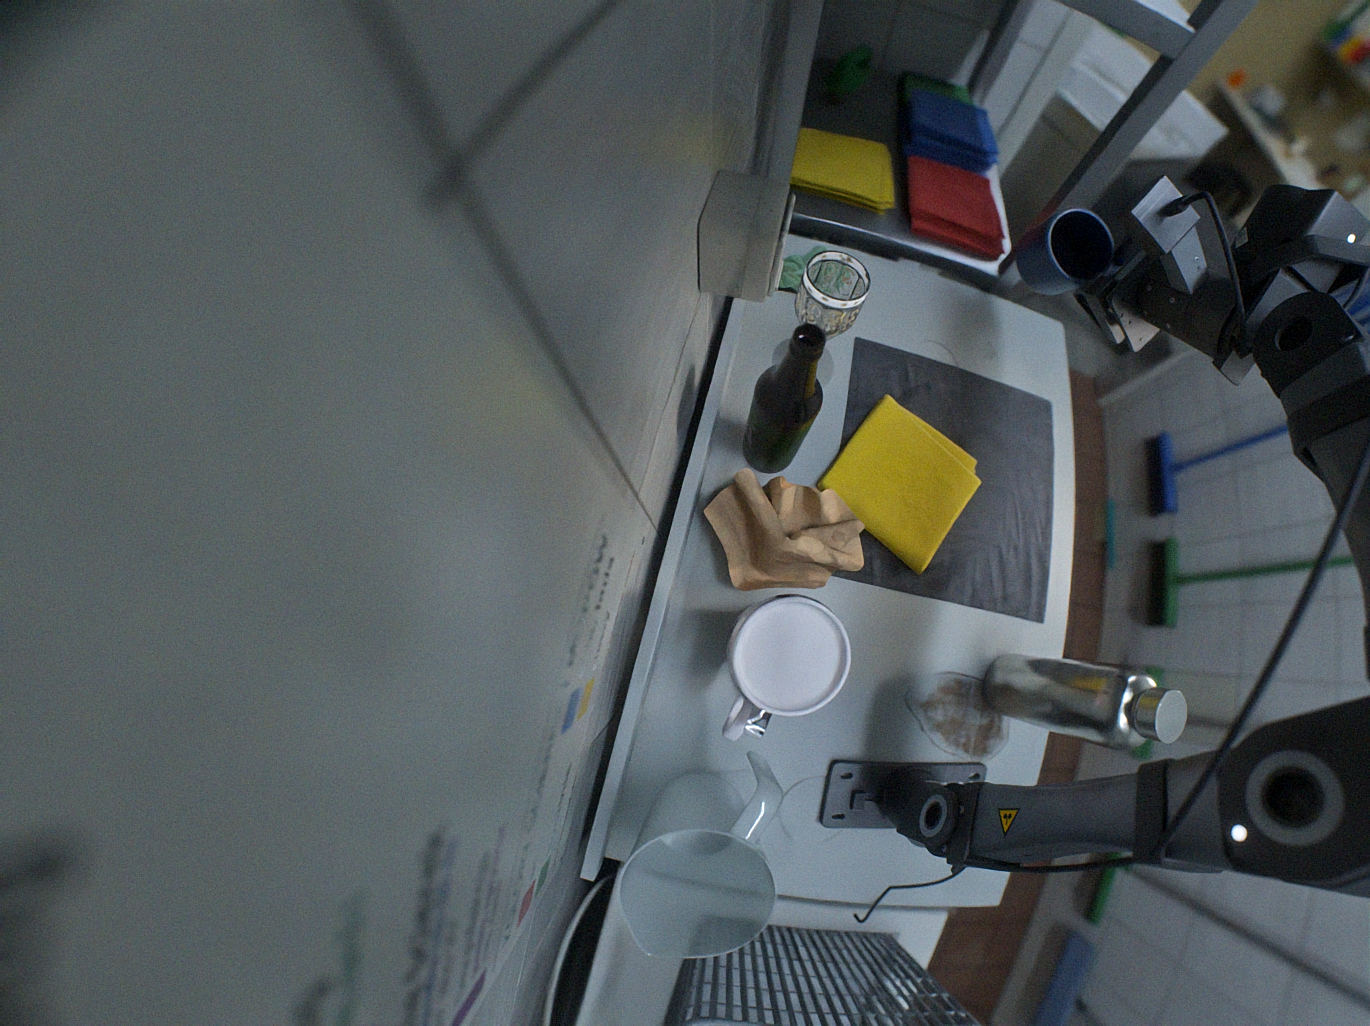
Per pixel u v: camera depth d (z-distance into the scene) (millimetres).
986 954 972
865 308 536
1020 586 447
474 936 128
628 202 140
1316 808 67
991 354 521
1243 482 783
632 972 371
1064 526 464
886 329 529
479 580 106
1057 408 502
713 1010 237
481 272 78
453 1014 109
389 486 66
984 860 257
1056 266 336
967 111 554
